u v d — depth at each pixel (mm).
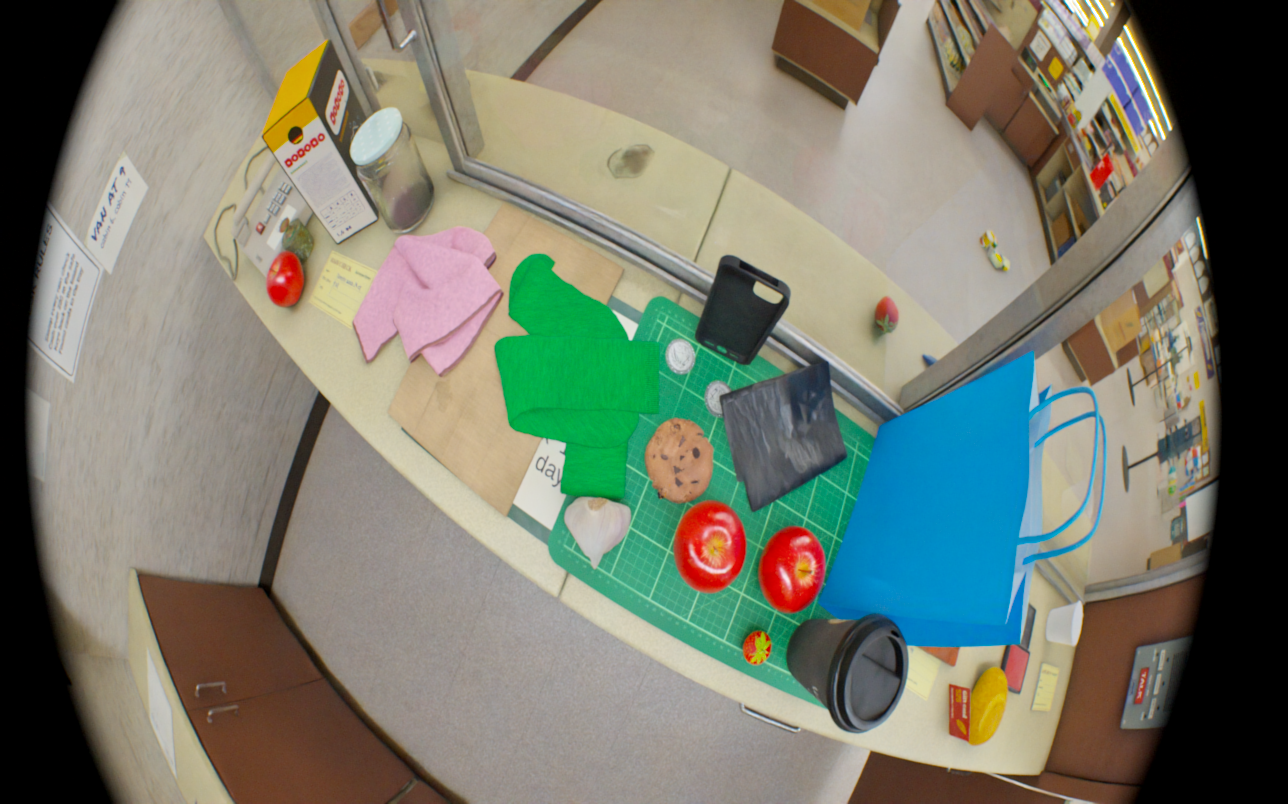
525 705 1222
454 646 1260
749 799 1135
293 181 393
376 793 810
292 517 1327
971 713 355
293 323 508
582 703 1232
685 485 451
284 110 309
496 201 555
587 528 400
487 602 1304
